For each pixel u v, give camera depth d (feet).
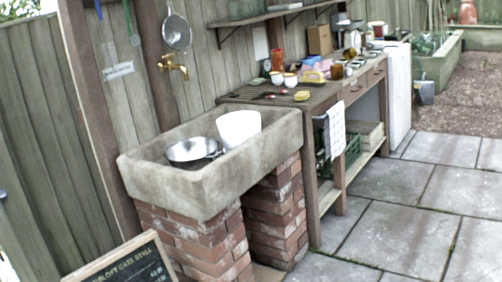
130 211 5.534
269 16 6.916
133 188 5.175
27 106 4.697
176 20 6.200
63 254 5.285
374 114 10.134
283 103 6.294
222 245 4.917
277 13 7.116
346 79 7.199
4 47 4.294
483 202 7.471
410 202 8.025
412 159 9.831
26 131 4.688
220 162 4.588
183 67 5.472
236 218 5.106
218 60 7.146
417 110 13.130
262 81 7.688
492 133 10.545
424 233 6.960
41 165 4.905
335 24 10.711
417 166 9.448
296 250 6.638
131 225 5.568
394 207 7.953
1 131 4.147
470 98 13.589
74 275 3.952
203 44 6.776
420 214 7.552
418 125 11.902
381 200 8.306
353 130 10.273
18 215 4.397
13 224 4.341
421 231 7.035
